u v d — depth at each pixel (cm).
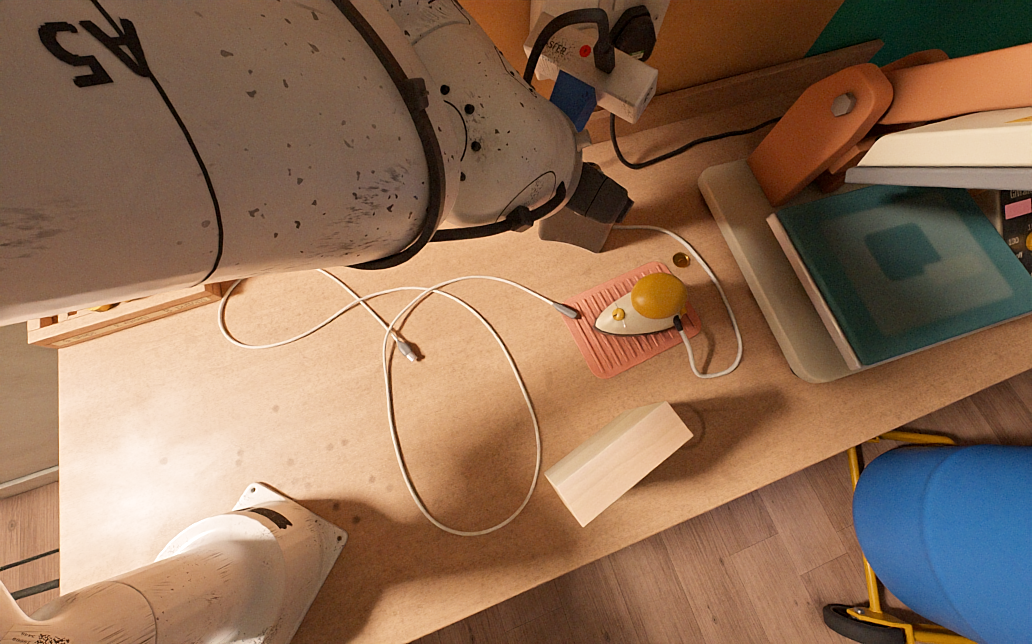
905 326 38.8
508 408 44.9
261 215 8.0
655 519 41.9
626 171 56.0
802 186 47.7
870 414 46.5
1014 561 77.2
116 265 6.6
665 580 117.2
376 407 44.3
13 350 56.9
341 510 40.9
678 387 46.5
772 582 118.2
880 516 106.3
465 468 42.7
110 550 38.9
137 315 44.3
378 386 45.0
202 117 6.4
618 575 117.0
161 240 6.8
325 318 47.3
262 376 44.8
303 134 7.8
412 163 10.4
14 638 17.7
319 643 37.3
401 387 45.1
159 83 5.8
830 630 115.0
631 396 45.9
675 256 51.9
